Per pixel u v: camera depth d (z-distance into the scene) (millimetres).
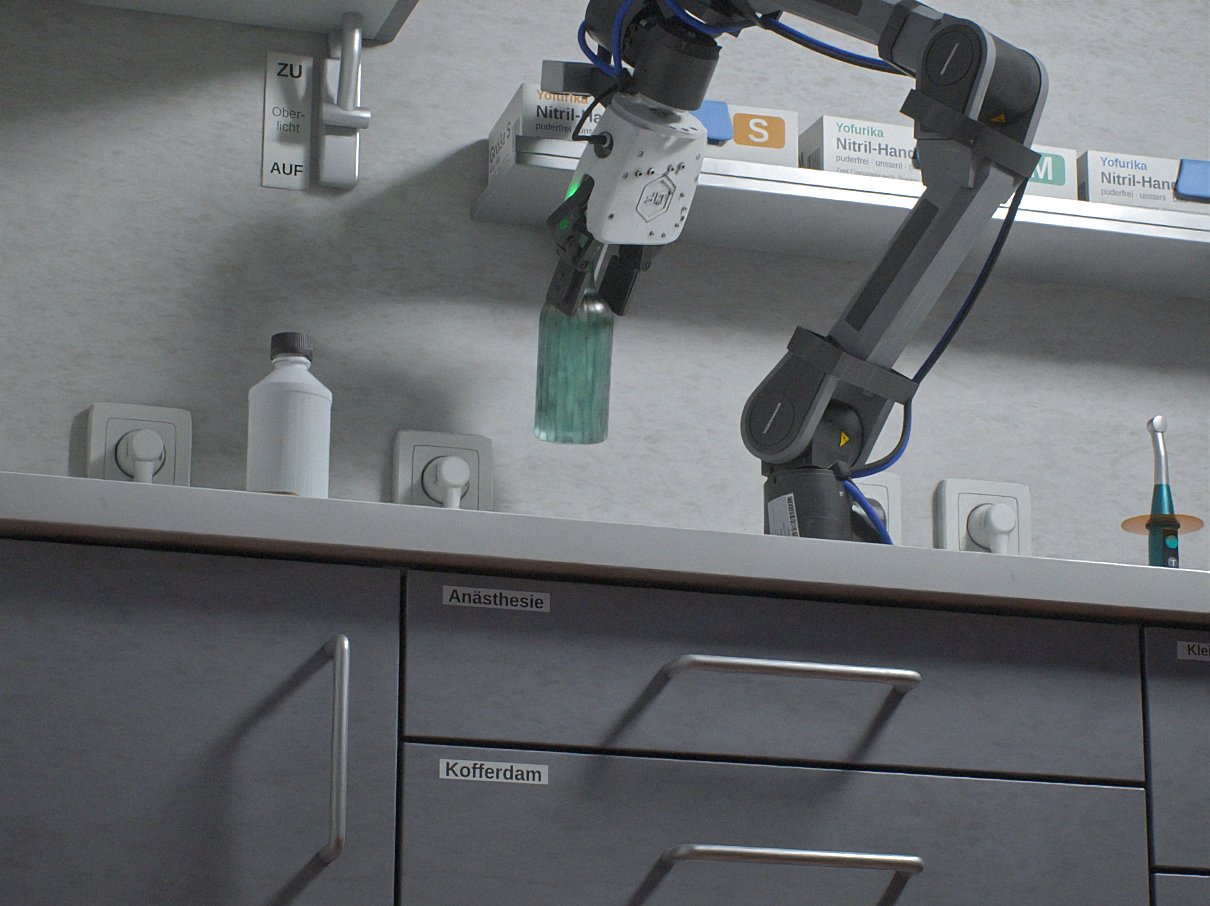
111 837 2008
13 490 2022
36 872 1989
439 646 2101
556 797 2099
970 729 2197
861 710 2177
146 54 2764
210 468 2690
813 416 2397
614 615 2142
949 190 2381
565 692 2118
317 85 2803
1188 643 2261
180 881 2014
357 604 2092
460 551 2099
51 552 2041
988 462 2904
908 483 2875
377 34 2815
